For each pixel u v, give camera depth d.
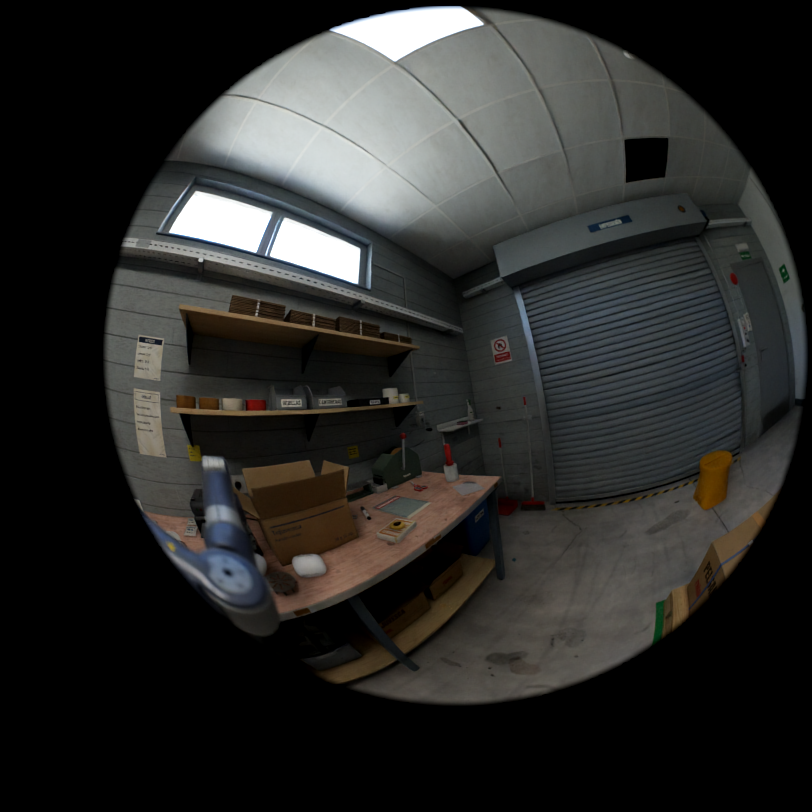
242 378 0.726
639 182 1.115
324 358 1.183
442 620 0.499
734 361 0.880
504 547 1.327
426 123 0.816
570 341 2.019
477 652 0.286
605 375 1.794
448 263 2.550
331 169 0.986
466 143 1.016
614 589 0.461
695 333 1.236
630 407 1.618
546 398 2.101
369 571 0.378
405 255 2.116
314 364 1.116
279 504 0.386
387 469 1.146
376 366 1.523
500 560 0.960
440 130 0.888
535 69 0.341
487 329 2.592
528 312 2.284
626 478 1.506
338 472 0.589
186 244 0.379
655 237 1.325
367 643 0.251
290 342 0.938
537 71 0.355
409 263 2.147
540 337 2.190
